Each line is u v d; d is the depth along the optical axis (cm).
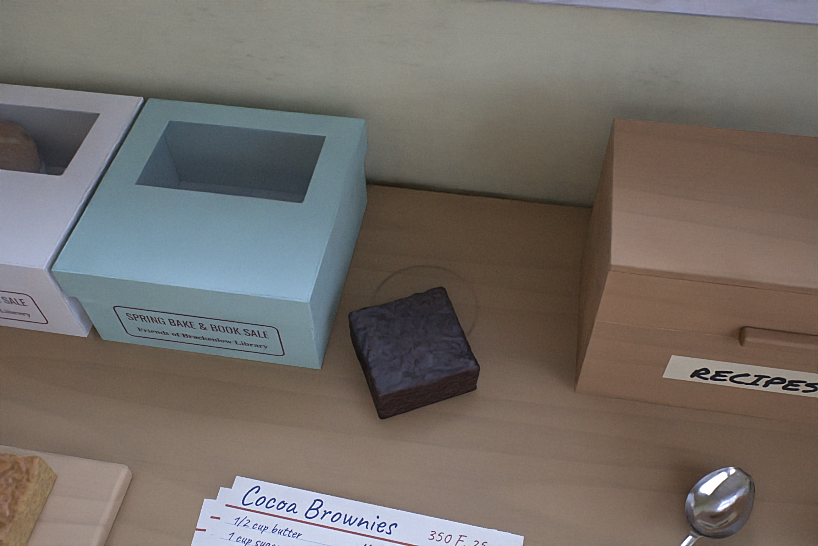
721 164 39.3
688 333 38.6
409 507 40.9
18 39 51.7
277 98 52.0
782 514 40.2
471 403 44.5
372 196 54.5
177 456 42.9
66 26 50.2
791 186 38.3
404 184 56.3
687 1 40.2
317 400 44.8
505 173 53.8
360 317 44.9
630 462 42.1
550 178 53.5
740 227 36.8
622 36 44.1
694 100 46.6
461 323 47.8
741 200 37.8
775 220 37.0
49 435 43.8
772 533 39.6
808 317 36.2
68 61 52.5
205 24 48.3
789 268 35.2
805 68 43.7
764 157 39.6
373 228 52.7
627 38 44.1
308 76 50.1
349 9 45.7
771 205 37.6
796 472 41.6
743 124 47.3
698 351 39.7
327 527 40.0
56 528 39.3
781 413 42.8
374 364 42.9
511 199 55.7
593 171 52.3
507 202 53.9
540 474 41.8
